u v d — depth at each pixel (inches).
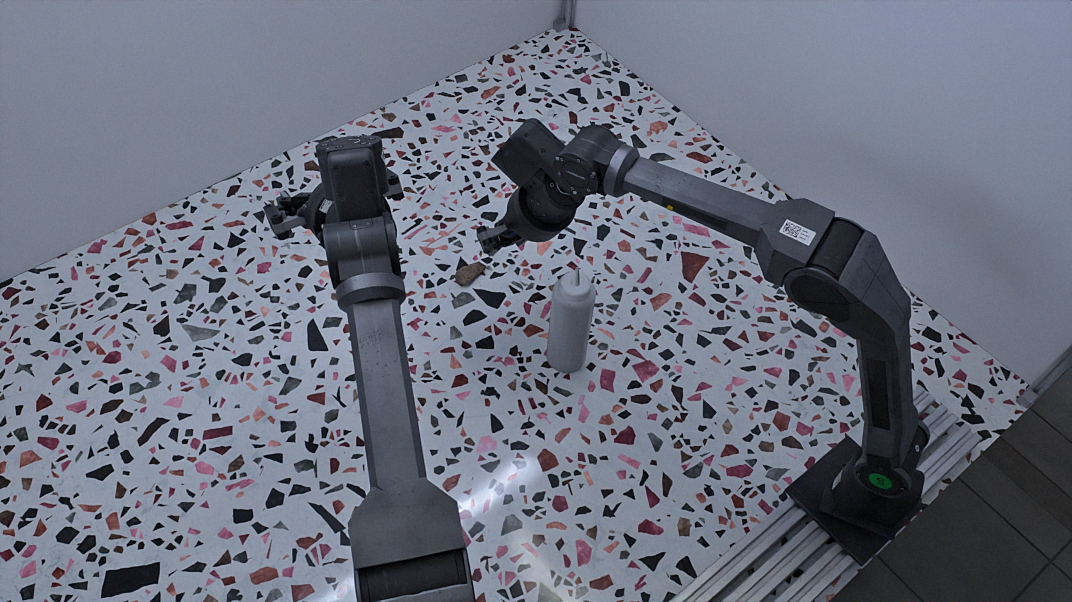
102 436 44.37
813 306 32.84
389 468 24.91
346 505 42.90
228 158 54.19
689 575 41.75
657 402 47.27
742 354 49.41
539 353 48.73
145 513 42.12
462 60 61.96
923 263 50.84
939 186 47.24
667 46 58.99
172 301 49.47
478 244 53.14
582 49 64.70
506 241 43.31
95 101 45.86
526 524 42.82
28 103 43.60
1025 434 80.50
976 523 75.05
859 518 42.12
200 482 43.20
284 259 51.67
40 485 42.67
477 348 48.70
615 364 48.57
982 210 45.85
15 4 40.07
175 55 47.08
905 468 37.59
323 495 43.14
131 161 49.77
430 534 24.40
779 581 40.58
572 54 64.29
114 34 44.08
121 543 41.20
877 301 32.17
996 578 72.26
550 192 37.92
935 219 48.56
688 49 57.49
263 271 51.06
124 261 50.95
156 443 44.30
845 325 32.80
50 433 44.31
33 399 45.39
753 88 54.59
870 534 41.94
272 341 48.26
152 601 39.71
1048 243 43.77
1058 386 83.84
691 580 41.61
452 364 48.00
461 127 59.10
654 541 42.65
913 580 71.77
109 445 44.10
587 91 61.96
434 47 59.30
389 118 59.25
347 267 27.10
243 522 42.12
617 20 61.80
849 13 46.22
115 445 44.12
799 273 32.10
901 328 33.05
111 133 47.74
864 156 50.30
